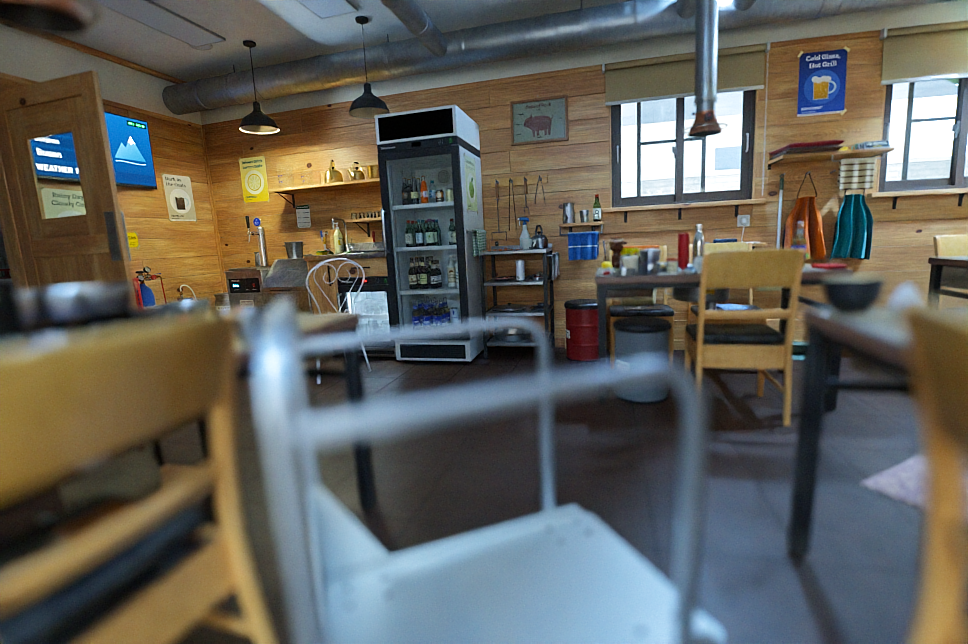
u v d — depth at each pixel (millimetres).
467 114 3792
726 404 2464
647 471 1814
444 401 547
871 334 896
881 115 3075
